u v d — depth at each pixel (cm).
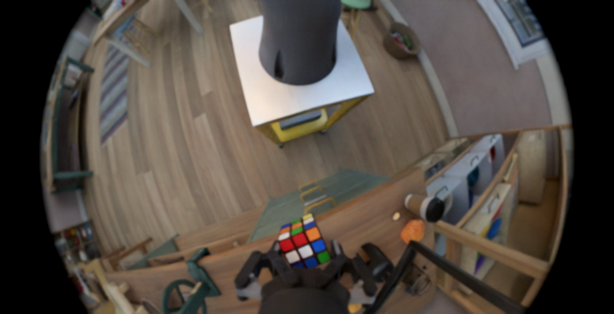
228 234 100.7
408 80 127.5
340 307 7.8
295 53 29.6
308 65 33.5
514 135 59.2
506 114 62.5
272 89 39.5
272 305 7.7
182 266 32.6
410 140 126.4
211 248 67.4
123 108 97.2
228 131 111.1
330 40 29.0
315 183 96.8
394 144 124.5
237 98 111.9
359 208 37.7
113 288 20.8
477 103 87.9
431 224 40.3
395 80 125.8
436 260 18.0
